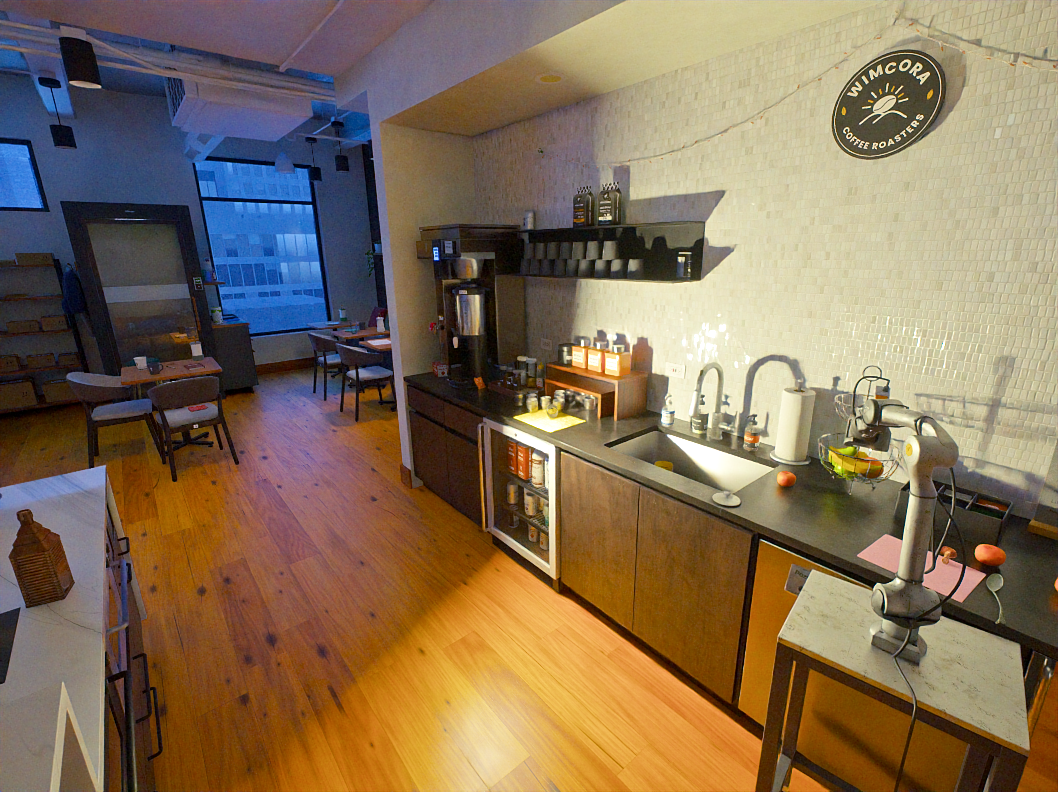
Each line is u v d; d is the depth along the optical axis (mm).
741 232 2114
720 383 2205
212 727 1866
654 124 2336
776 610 1601
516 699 1963
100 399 3998
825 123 1801
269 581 2690
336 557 2893
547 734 1820
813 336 1969
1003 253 1506
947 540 1468
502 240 3073
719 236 2193
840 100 1729
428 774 1687
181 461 4265
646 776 1670
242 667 2134
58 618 1224
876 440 1420
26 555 1235
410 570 2765
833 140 1792
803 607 1236
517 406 2779
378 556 2896
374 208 7589
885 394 1401
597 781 1657
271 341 7273
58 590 1280
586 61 2088
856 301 1831
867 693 1044
